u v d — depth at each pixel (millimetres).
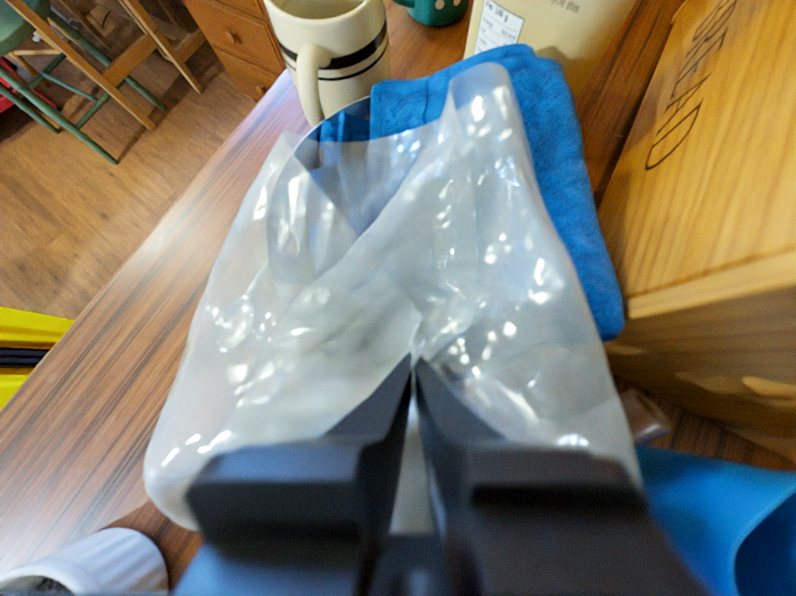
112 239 1236
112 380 208
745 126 115
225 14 948
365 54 192
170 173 1313
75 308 1163
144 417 202
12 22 935
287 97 269
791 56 110
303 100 185
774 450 187
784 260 76
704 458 136
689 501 119
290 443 52
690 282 102
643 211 159
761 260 82
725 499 110
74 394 206
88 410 203
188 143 1352
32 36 1531
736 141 116
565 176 152
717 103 141
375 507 62
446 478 64
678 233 122
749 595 125
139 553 171
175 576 179
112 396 205
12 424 202
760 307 83
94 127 1381
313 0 213
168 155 1337
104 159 1336
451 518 61
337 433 69
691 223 118
